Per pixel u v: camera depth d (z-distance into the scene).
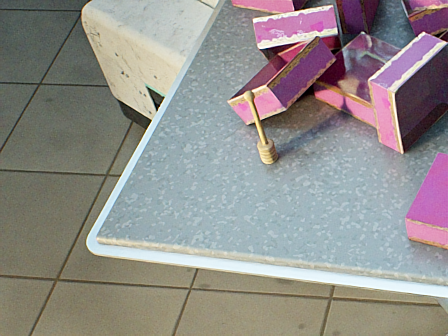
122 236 1.090
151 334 1.883
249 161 1.152
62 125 2.314
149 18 1.939
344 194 1.102
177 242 1.077
